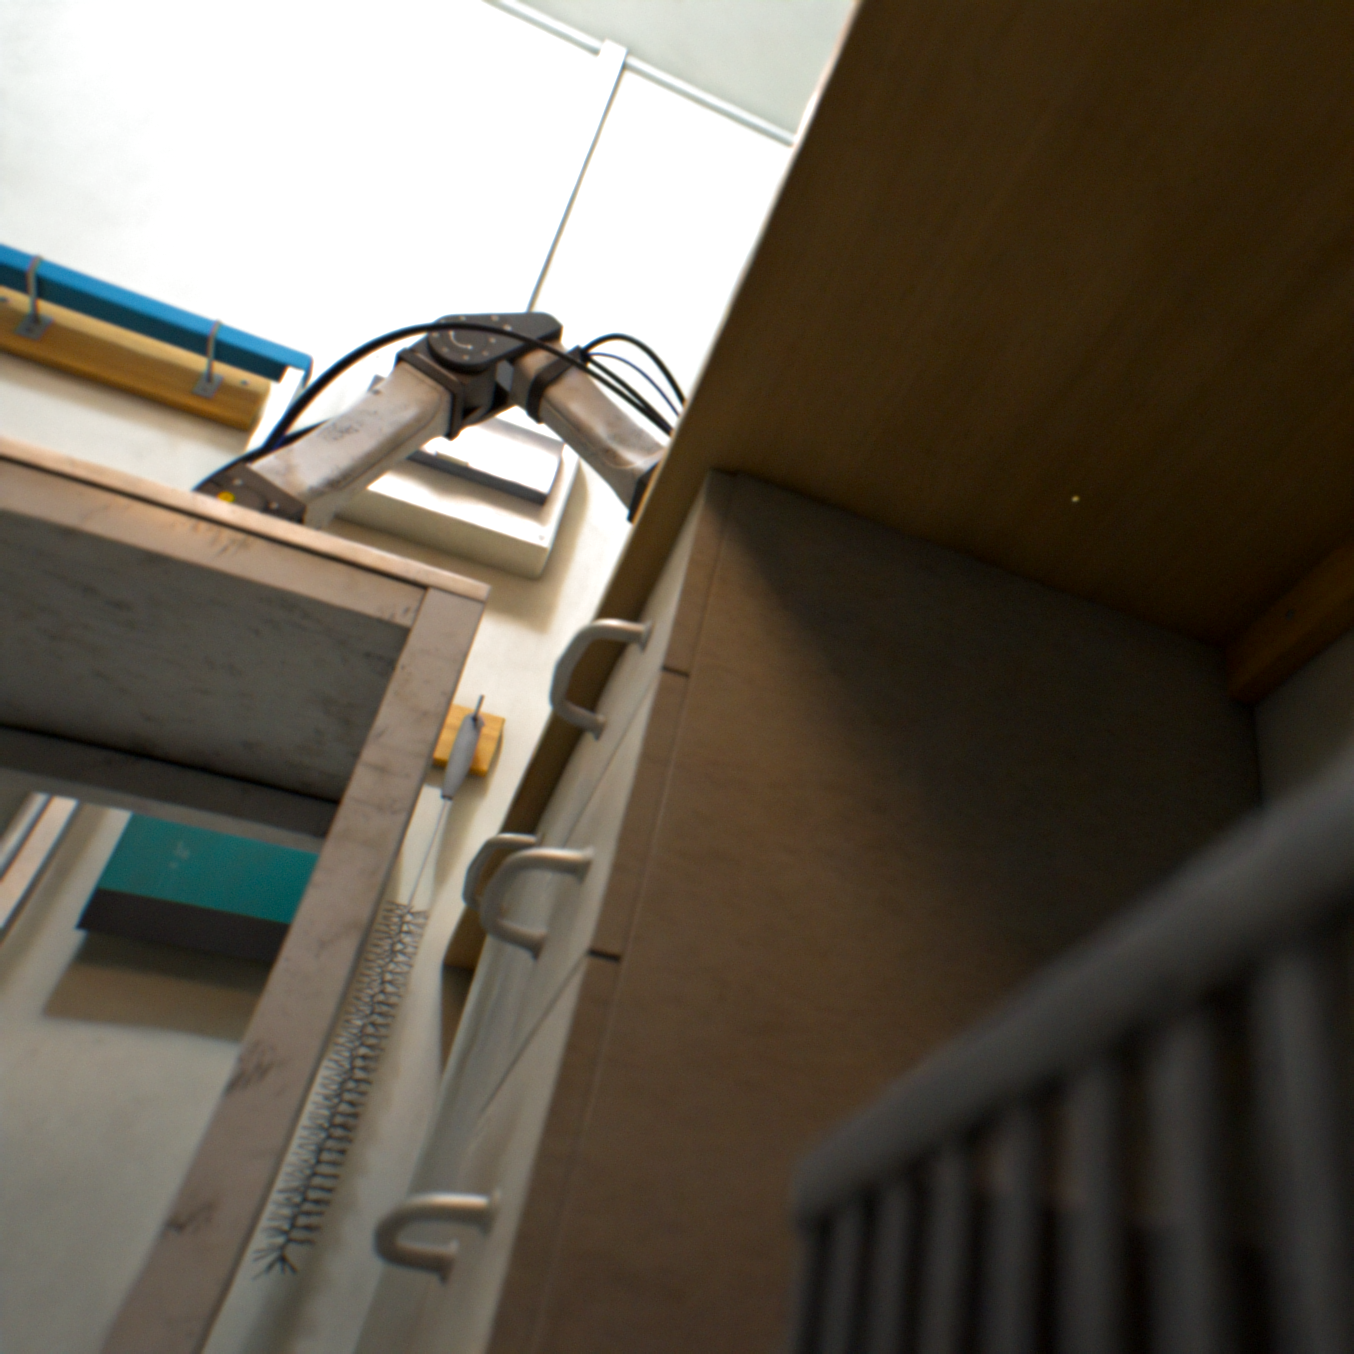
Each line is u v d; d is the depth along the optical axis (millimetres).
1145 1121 751
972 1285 208
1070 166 675
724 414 823
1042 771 848
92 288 1677
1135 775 884
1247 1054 808
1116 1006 185
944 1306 208
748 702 772
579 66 2463
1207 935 170
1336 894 149
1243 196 685
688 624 784
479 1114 880
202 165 1962
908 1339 222
